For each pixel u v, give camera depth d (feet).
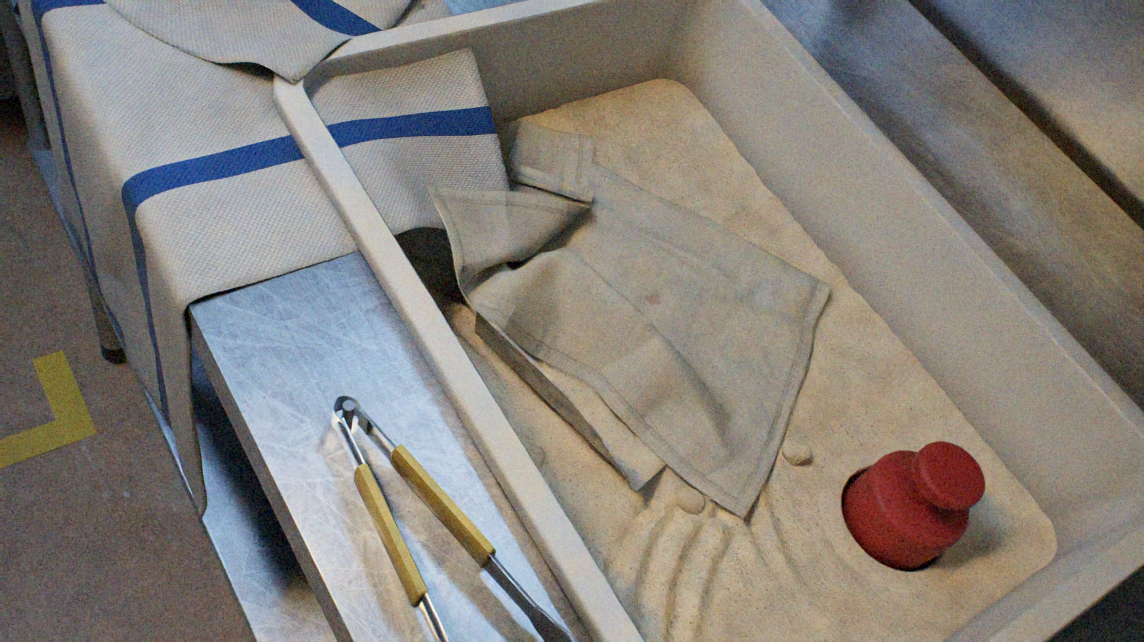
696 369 2.617
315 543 1.810
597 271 2.786
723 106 3.173
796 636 2.303
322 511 1.847
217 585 4.614
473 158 2.613
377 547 1.833
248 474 3.797
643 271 2.803
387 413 1.992
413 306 2.085
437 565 1.839
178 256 2.070
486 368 2.515
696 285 2.783
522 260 2.634
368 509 1.830
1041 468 2.607
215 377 2.033
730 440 2.523
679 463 2.465
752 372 2.697
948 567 2.510
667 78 3.284
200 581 4.607
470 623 1.793
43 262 5.356
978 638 2.017
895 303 2.841
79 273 5.368
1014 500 2.650
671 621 2.258
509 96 2.927
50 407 4.911
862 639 2.321
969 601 2.467
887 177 2.731
